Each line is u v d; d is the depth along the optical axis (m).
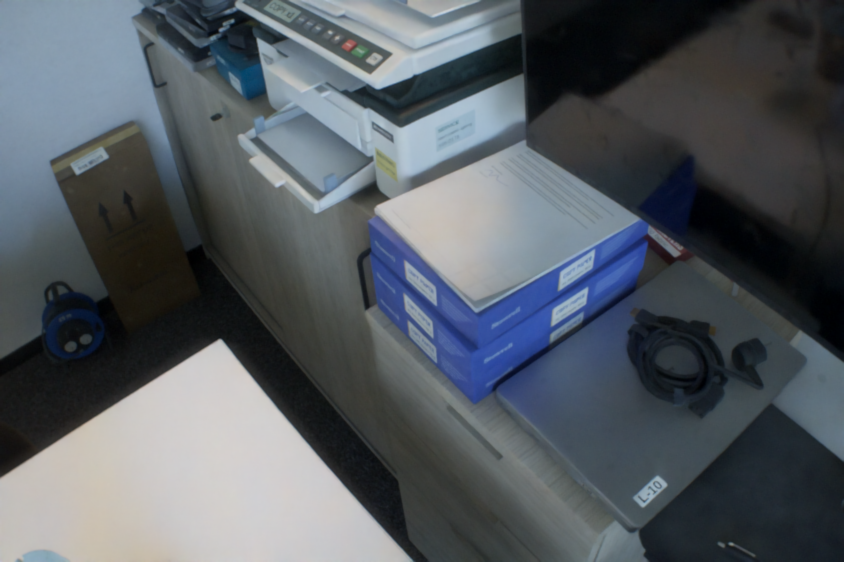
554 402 0.824
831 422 1.050
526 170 0.913
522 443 0.815
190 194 2.085
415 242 0.826
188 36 1.361
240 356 1.988
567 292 0.838
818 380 1.045
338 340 1.479
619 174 0.739
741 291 0.961
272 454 0.886
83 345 1.934
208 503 0.836
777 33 0.475
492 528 1.011
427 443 1.057
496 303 0.762
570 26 0.669
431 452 1.063
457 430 0.925
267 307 1.999
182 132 1.875
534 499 0.829
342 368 1.563
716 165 0.612
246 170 1.441
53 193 1.796
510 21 0.896
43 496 0.840
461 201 0.874
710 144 0.604
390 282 0.891
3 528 0.801
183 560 0.780
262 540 0.799
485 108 0.957
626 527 0.718
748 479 0.808
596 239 0.813
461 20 0.848
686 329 0.872
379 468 1.712
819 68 0.459
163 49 1.516
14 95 1.562
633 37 0.609
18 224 1.766
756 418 0.871
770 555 0.731
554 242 0.813
